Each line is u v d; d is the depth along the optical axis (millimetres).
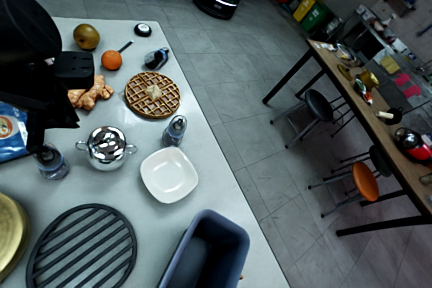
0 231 325
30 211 381
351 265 1629
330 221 1765
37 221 379
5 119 409
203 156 631
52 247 358
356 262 1669
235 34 2588
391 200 2419
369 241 1872
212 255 478
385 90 2938
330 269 1517
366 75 1581
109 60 592
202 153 634
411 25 2986
